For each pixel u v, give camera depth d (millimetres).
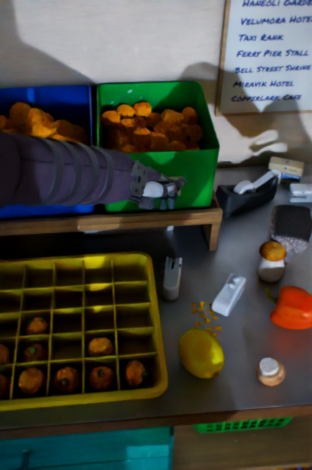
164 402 896
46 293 1043
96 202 661
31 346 942
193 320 1025
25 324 1013
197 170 1035
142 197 764
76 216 1073
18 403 844
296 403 895
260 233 1211
